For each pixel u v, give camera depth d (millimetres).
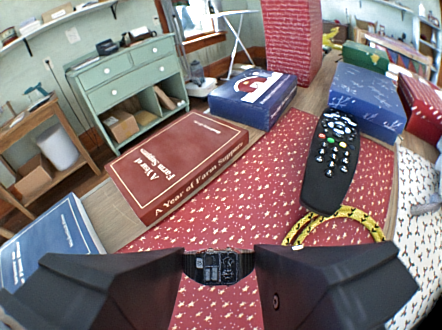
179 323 98
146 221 176
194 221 174
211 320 96
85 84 1117
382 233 83
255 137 246
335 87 202
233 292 111
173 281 78
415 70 278
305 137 218
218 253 85
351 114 191
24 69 1082
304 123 240
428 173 78
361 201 123
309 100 283
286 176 183
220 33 2178
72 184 1409
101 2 1101
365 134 182
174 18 1567
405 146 130
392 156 135
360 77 209
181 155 223
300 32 256
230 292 111
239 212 168
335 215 124
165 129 277
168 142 250
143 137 1689
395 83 245
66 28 1167
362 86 187
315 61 322
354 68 240
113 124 1459
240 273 79
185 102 1796
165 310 60
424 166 89
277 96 242
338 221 122
